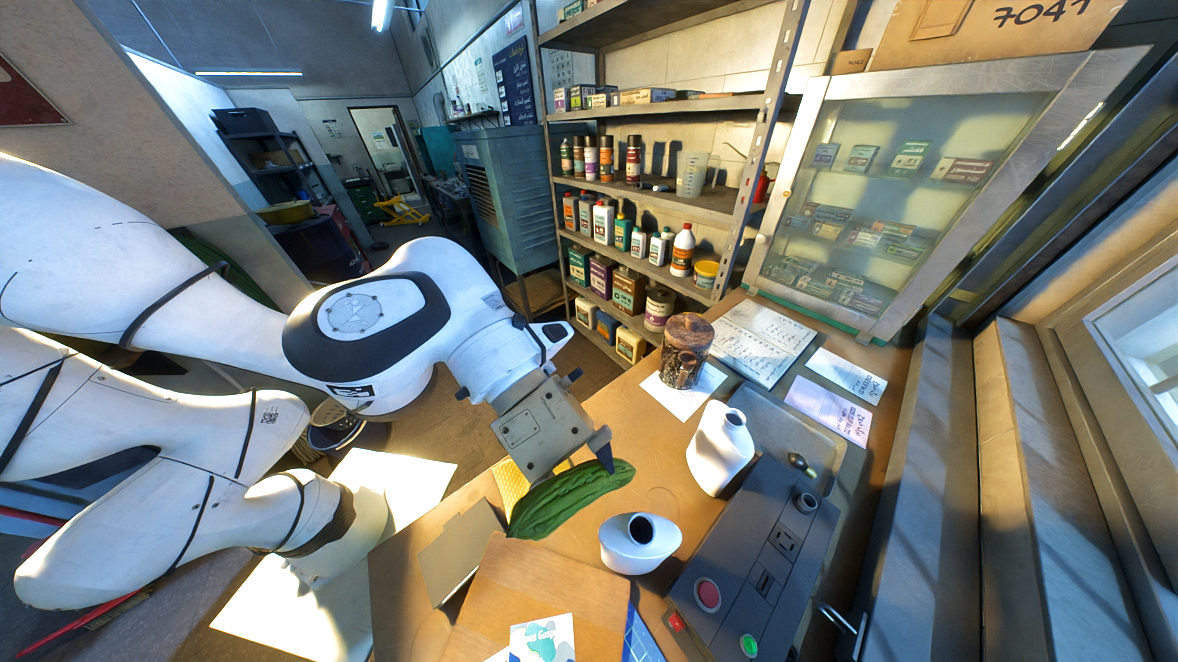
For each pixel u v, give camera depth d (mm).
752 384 544
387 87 4724
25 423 203
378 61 4486
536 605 303
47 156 637
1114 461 282
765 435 469
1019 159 373
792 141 597
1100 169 413
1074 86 318
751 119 930
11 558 994
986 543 285
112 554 229
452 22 2456
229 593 920
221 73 3275
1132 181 381
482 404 1628
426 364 237
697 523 369
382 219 5172
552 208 1633
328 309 170
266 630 403
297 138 3031
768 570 281
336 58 4155
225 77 3550
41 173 141
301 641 393
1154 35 389
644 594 311
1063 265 456
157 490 262
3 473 201
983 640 232
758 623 248
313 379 167
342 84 4340
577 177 1348
